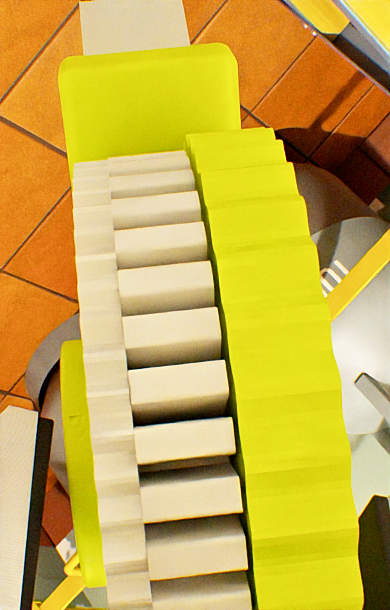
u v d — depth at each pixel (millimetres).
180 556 100
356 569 101
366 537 132
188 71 153
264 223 109
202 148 120
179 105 154
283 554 100
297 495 100
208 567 101
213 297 107
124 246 109
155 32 200
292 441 100
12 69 1423
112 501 101
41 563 2028
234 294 105
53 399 1754
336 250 1567
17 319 1761
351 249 1568
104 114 154
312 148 1899
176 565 101
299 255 106
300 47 1708
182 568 101
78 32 1444
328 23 1457
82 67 152
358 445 1833
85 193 117
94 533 122
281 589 100
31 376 1848
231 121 156
